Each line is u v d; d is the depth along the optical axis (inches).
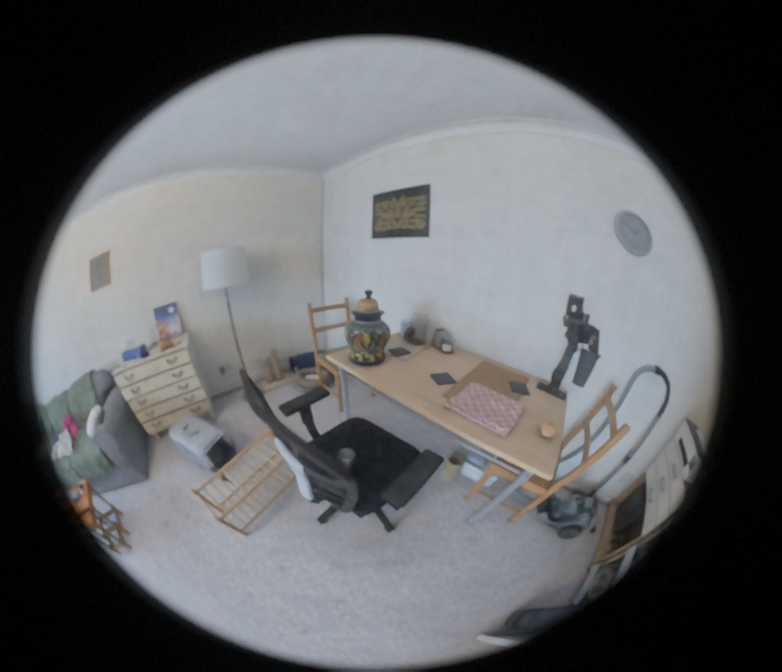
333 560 25.67
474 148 27.31
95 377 23.50
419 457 25.29
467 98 12.17
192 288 52.47
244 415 64.11
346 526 34.00
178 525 21.05
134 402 34.04
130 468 23.17
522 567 17.88
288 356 91.47
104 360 30.49
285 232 68.07
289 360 91.14
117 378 28.41
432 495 41.70
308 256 79.48
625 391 21.96
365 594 18.12
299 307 86.48
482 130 22.37
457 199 37.87
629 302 18.98
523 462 20.20
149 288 40.01
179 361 44.37
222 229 51.12
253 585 14.98
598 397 28.29
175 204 33.41
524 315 38.10
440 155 33.83
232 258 47.31
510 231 33.23
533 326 37.29
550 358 36.09
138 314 39.46
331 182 63.61
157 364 39.02
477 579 18.73
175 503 26.53
